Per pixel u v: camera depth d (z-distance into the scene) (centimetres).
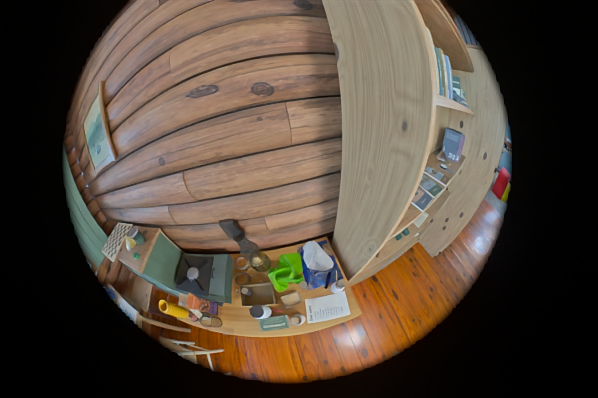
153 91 25.2
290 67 31.1
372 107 22.6
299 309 30.9
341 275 42.5
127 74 16.7
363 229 33.3
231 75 29.4
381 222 24.9
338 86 36.1
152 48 17.1
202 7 16.0
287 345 29.4
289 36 26.8
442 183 30.9
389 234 21.9
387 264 77.2
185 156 36.0
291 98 37.3
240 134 36.9
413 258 71.5
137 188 36.1
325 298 33.8
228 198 47.9
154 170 35.4
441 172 36.9
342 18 17.5
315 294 36.7
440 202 51.2
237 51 27.0
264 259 48.3
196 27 20.0
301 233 63.3
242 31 23.8
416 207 29.1
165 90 27.8
